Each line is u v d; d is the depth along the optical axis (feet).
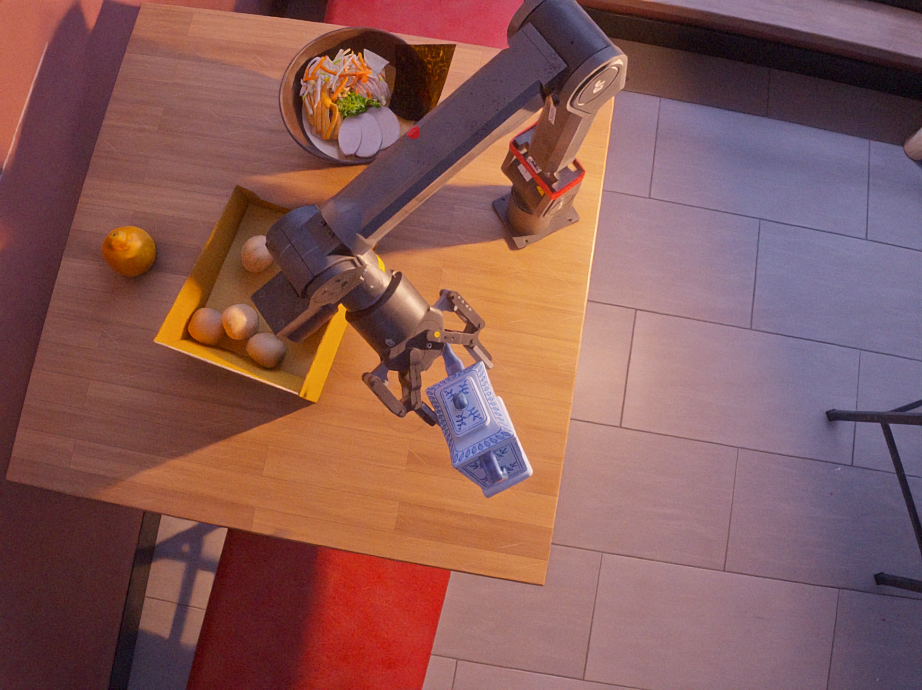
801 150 5.706
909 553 5.129
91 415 2.868
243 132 3.092
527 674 4.984
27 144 2.953
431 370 2.906
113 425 2.862
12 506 3.283
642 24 5.609
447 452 2.848
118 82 3.138
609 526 5.169
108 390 2.887
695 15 4.886
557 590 5.092
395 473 2.833
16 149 2.885
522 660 5.003
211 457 2.841
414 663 3.582
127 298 2.957
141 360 2.910
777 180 5.656
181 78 3.141
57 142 3.169
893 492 5.211
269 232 1.802
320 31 3.182
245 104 3.116
